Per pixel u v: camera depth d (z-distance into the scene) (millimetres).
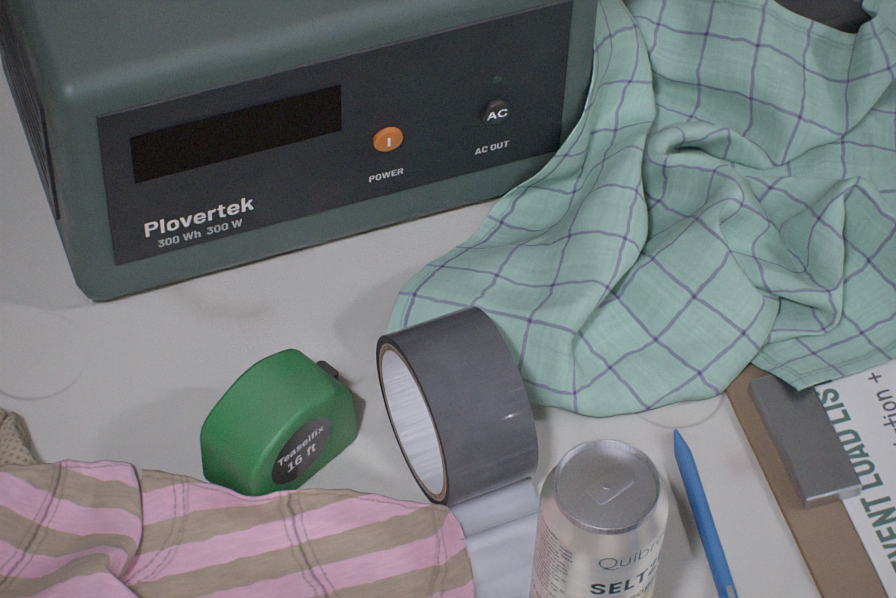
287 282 1368
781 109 1413
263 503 1254
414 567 1259
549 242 1350
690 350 1320
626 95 1412
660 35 1440
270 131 1272
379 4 1244
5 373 1326
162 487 1269
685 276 1322
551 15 1279
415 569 1258
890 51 1406
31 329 1344
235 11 1237
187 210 1299
